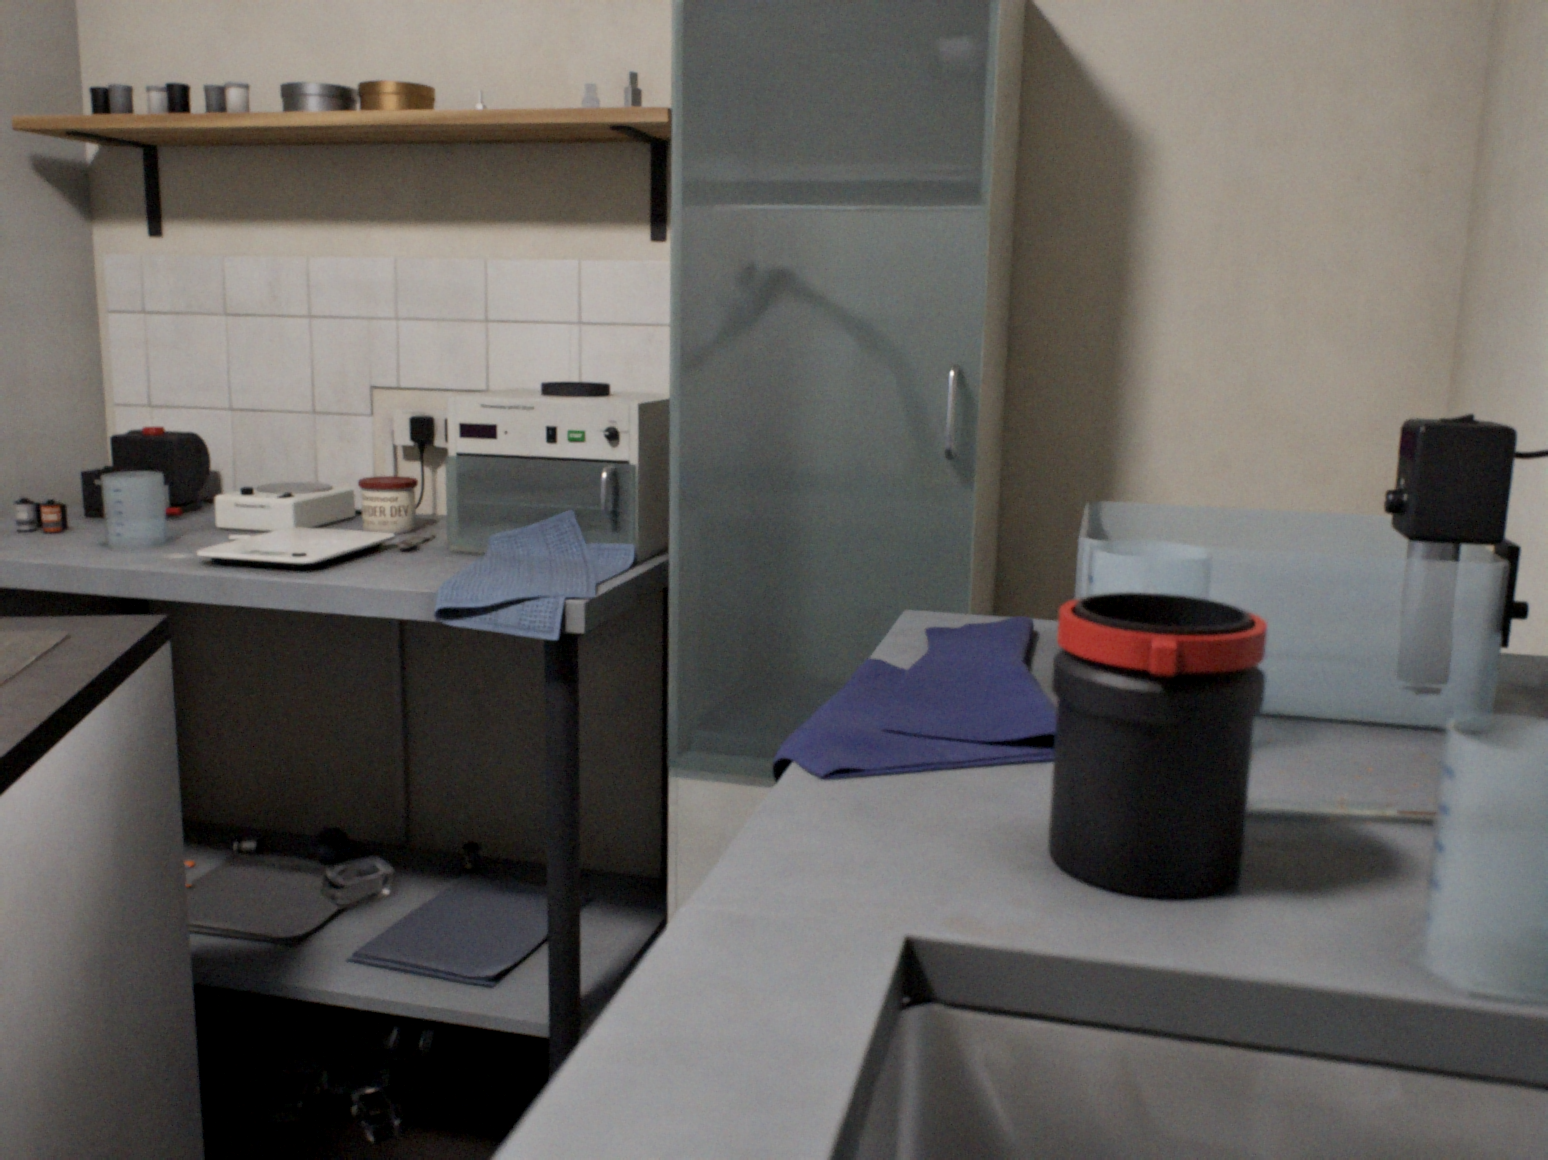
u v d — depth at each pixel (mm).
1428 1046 592
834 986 587
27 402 2120
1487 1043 585
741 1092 505
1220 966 613
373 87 1908
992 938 636
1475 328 1680
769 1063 525
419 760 2265
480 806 2253
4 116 2040
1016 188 1875
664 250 2009
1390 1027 594
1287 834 774
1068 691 692
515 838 2248
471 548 1840
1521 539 1438
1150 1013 619
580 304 2051
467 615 1561
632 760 2172
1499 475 950
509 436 1797
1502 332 1562
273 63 2101
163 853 1445
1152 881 679
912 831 766
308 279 2150
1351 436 1831
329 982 1805
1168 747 665
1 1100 999
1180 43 1793
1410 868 729
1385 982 601
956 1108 650
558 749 1618
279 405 2200
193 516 2097
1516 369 1498
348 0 2054
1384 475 1830
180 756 2377
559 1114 489
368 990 1786
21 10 2058
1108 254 1862
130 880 1325
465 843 2273
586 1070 517
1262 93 1781
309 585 1623
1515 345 1507
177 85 2011
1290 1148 615
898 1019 633
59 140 2148
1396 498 990
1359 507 1845
